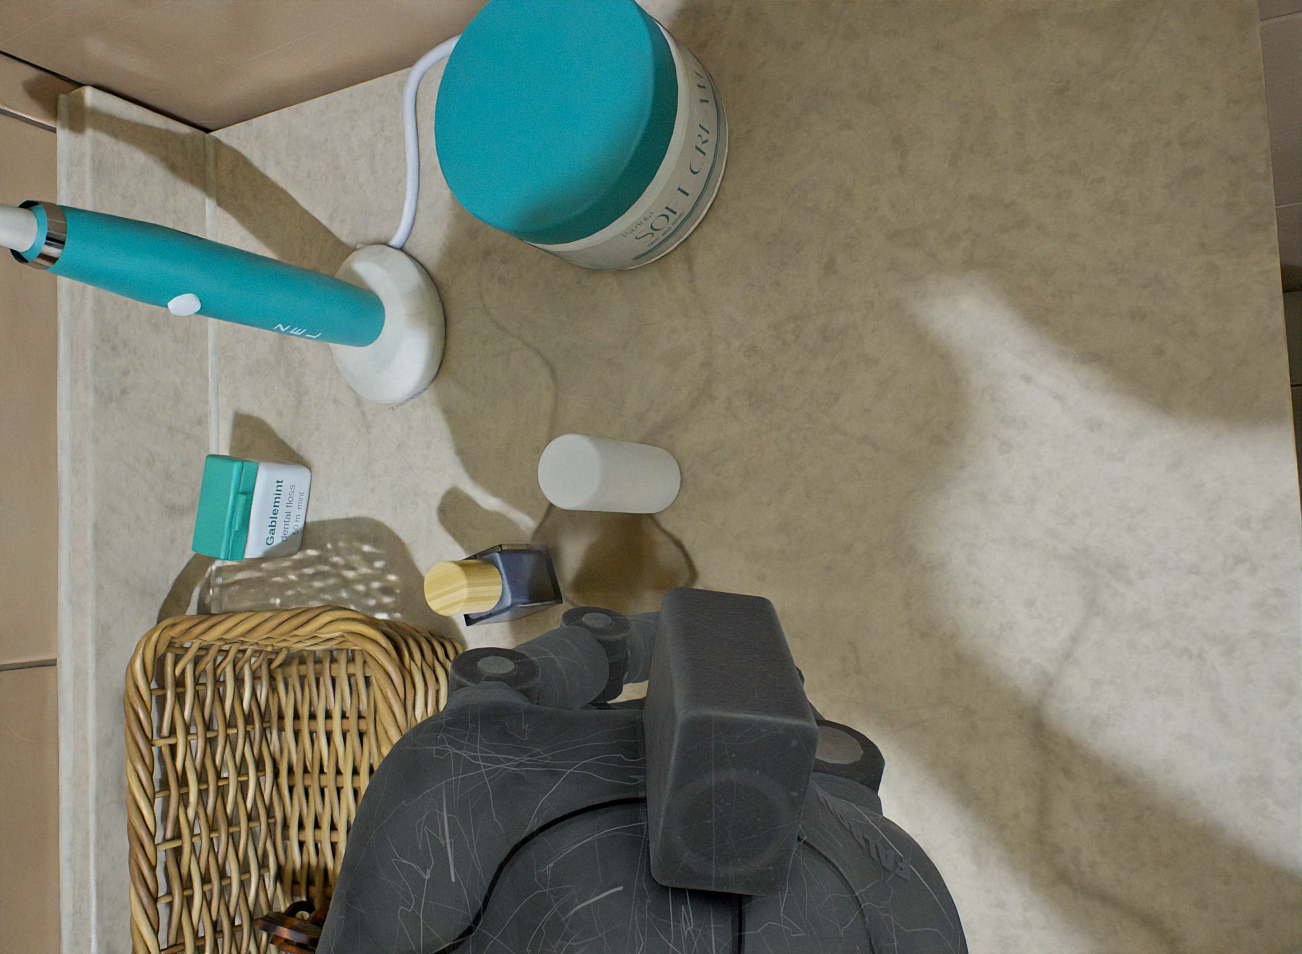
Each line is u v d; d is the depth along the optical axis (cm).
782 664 11.4
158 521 51.7
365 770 48.3
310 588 51.4
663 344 42.8
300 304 42.5
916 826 37.3
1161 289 34.3
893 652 37.9
